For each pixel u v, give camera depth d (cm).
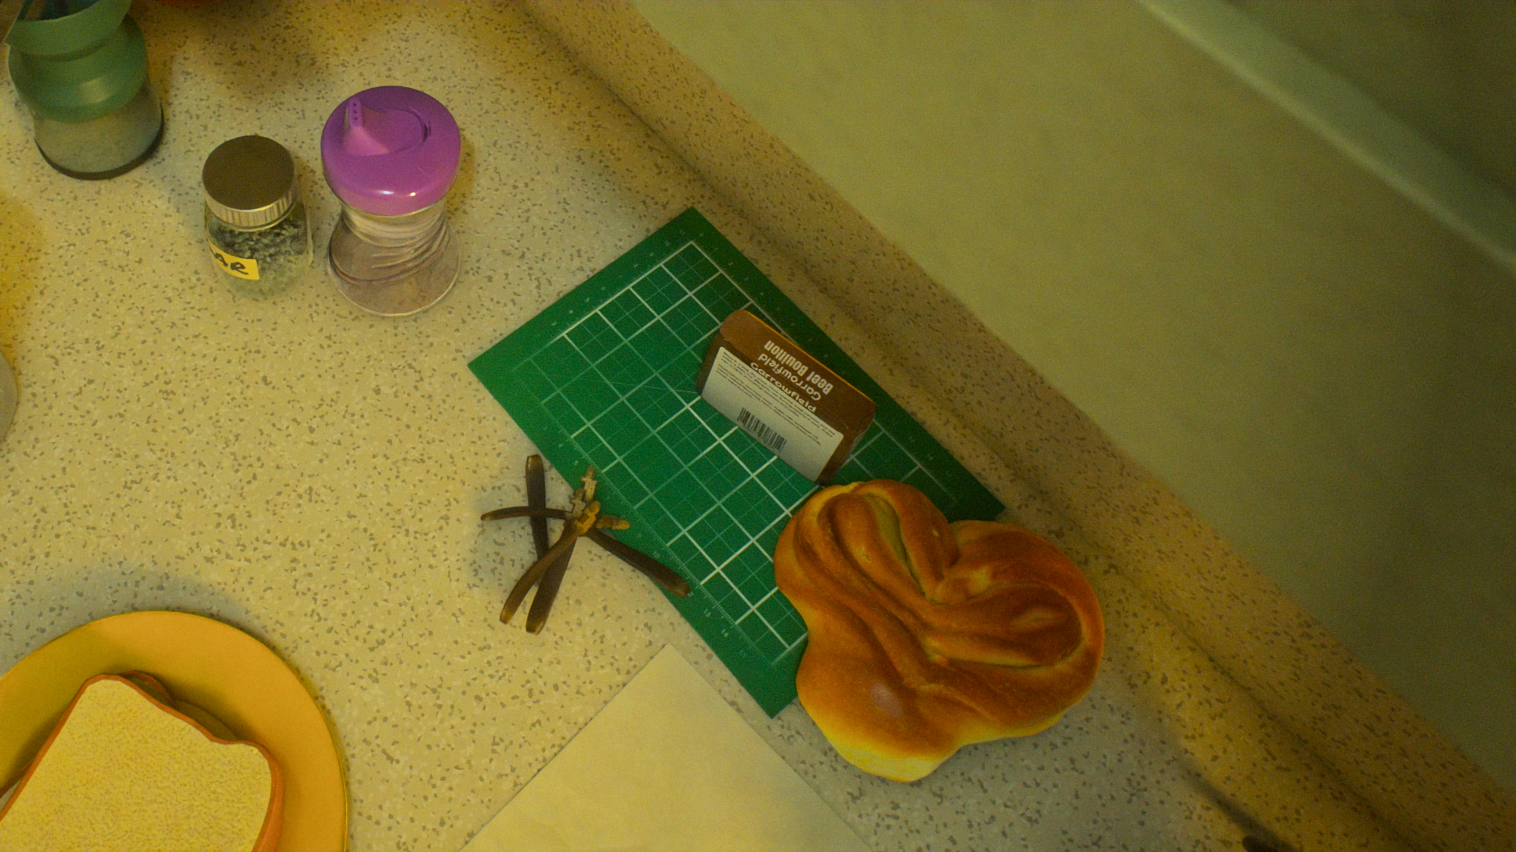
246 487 73.6
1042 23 17.3
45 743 63.1
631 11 81.5
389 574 71.0
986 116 19.0
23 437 75.1
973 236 20.5
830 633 66.0
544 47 90.6
